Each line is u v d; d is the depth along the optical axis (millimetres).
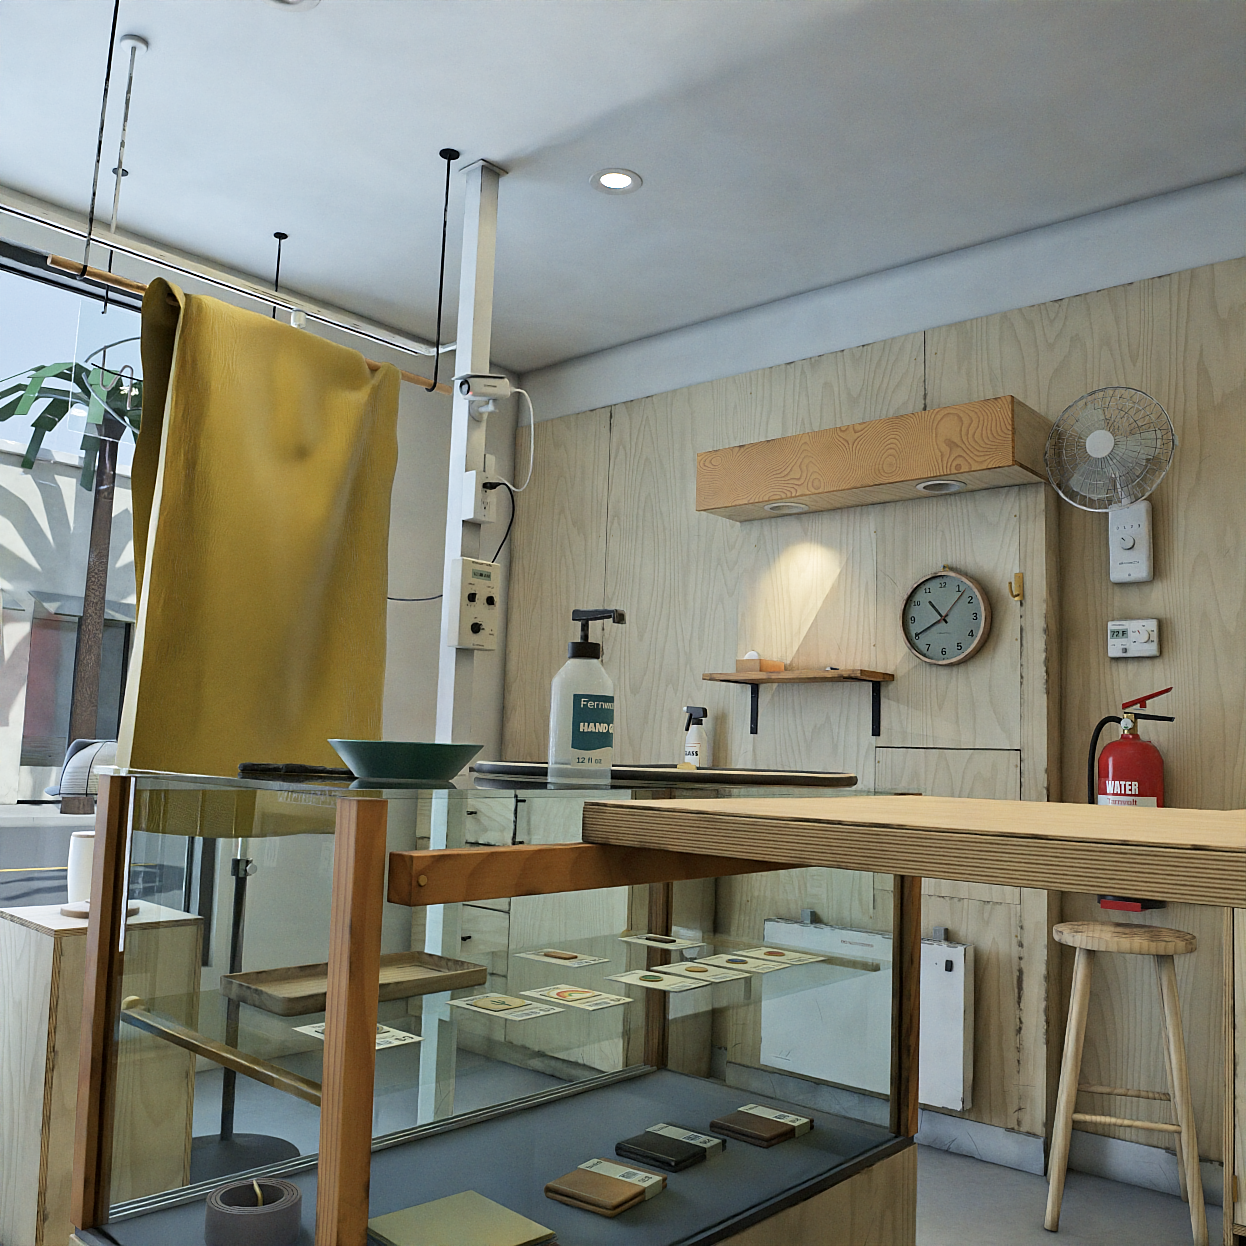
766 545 3374
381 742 1006
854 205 2937
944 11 2142
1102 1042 2671
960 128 2550
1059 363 2929
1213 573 2622
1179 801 2618
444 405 4082
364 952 819
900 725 3016
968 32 2203
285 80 2448
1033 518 2830
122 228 3194
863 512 3163
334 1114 803
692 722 3506
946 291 3183
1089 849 695
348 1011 806
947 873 756
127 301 3266
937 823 798
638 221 3074
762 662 3162
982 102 2442
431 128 2633
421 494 3982
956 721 2910
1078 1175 2633
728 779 1229
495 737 4186
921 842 771
